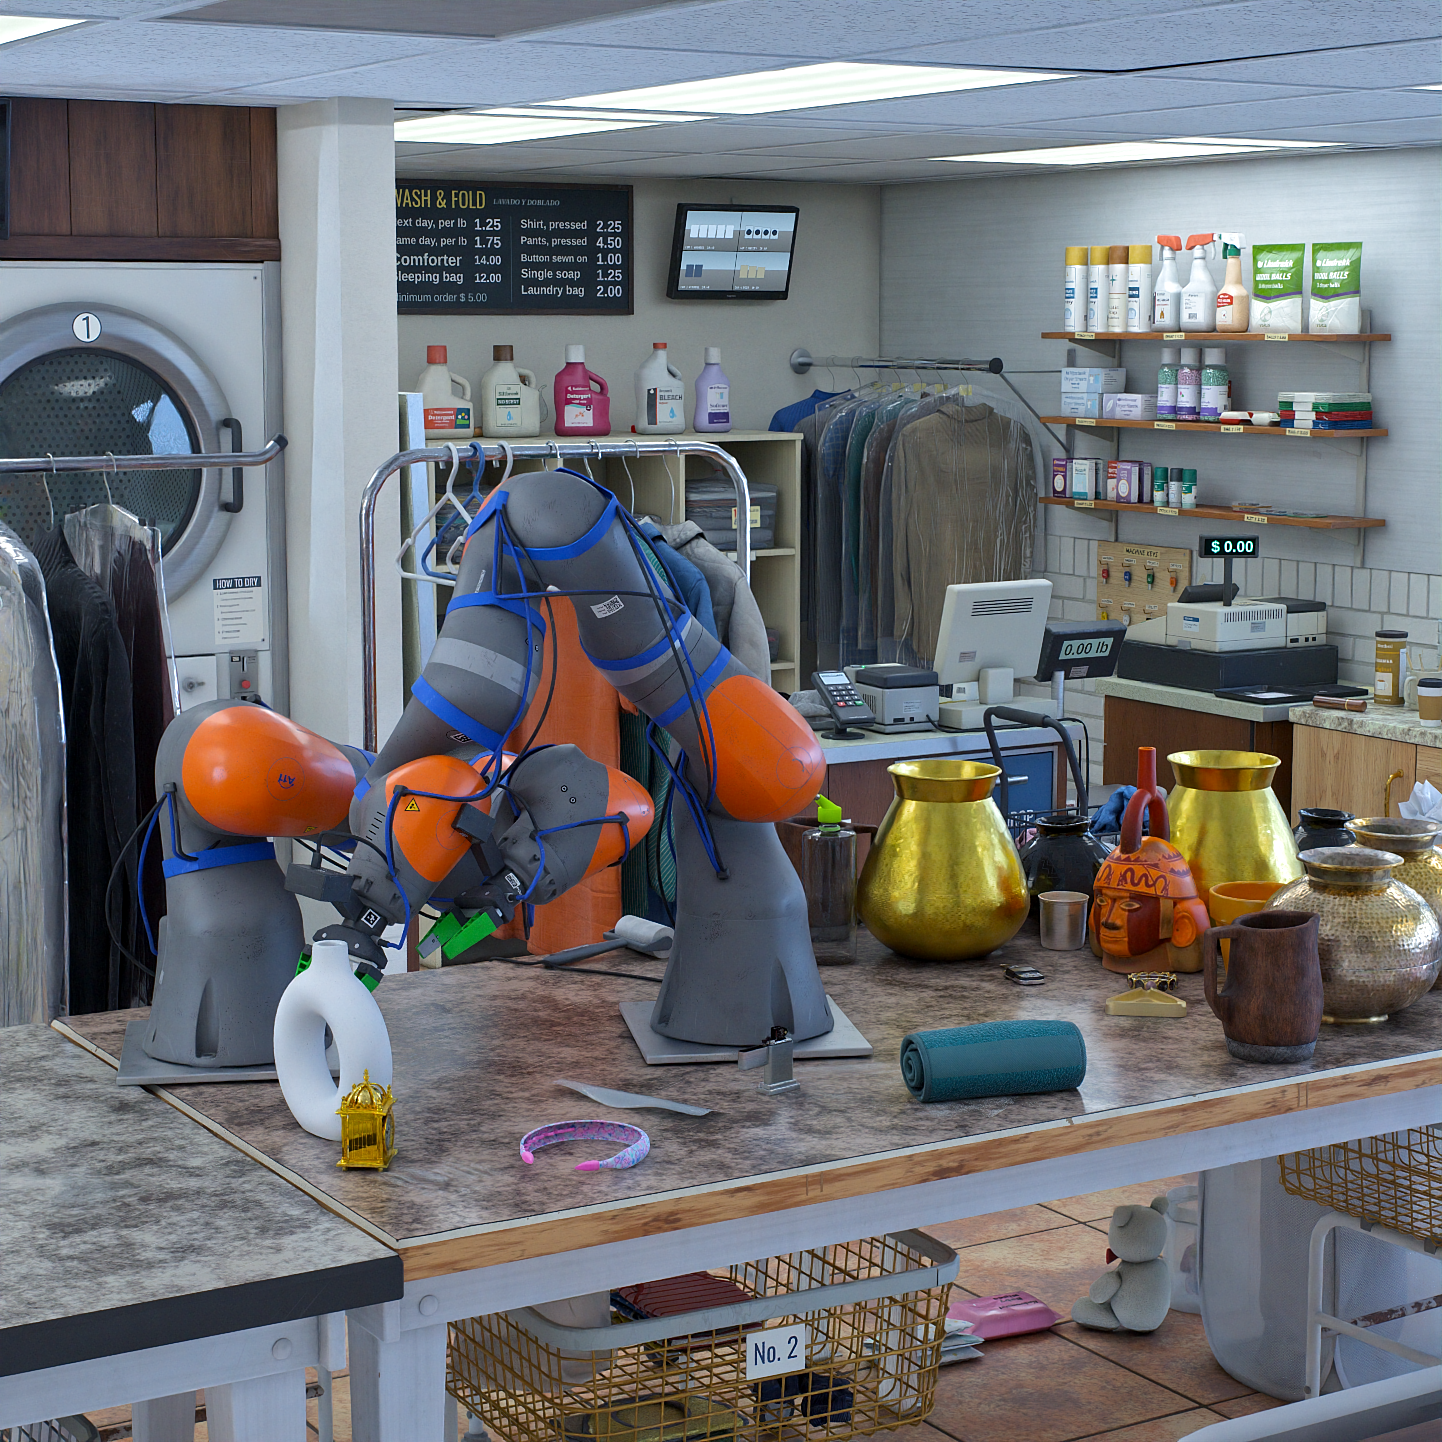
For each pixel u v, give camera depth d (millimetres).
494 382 8136
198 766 3514
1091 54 4657
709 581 4538
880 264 9142
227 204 5739
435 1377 3136
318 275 5652
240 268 5769
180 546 5722
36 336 5513
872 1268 5563
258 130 5755
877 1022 3830
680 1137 3292
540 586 3438
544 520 3430
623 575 3478
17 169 5510
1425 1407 1439
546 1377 3684
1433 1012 3885
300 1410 2993
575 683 4476
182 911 3577
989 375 8689
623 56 4661
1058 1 3867
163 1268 2826
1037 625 6692
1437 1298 4677
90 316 5562
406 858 3370
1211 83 5243
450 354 8398
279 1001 3576
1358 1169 4759
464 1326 3572
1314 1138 3740
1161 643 7372
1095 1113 3399
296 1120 3362
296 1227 2954
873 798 6418
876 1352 5021
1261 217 7614
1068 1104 3431
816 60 4709
